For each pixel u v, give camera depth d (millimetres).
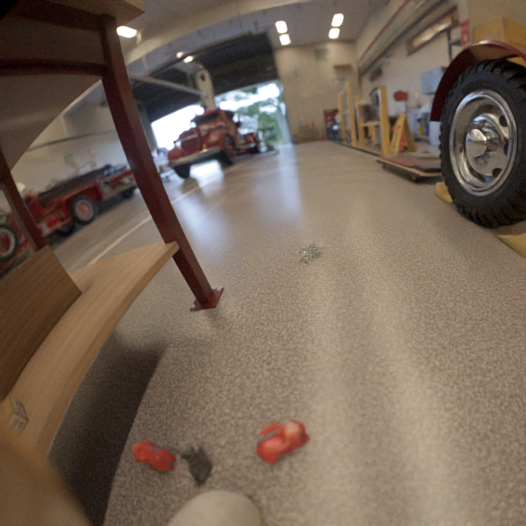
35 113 158
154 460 264
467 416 299
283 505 246
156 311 656
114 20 145
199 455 281
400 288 571
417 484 241
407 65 4805
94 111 5913
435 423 305
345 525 216
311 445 314
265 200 1492
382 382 382
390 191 1279
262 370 439
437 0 1953
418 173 1315
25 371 206
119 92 250
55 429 151
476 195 759
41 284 279
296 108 10982
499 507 178
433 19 2643
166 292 738
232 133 6454
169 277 827
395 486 246
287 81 9829
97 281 422
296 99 10606
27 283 244
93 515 190
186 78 8775
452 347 408
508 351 368
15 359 197
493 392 316
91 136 6709
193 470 264
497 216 671
